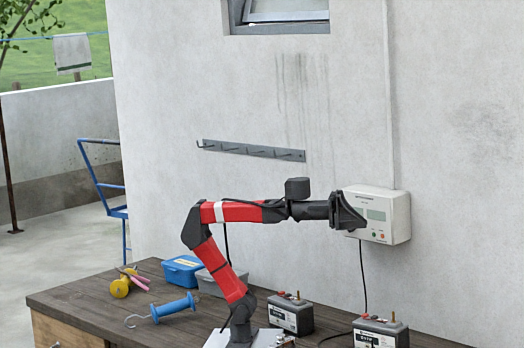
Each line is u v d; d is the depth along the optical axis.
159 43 3.335
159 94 3.397
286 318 2.714
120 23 3.493
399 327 2.464
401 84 2.543
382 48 2.568
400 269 2.681
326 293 2.937
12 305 5.776
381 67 2.584
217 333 2.736
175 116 3.350
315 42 2.755
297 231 2.981
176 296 3.135
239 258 3.235
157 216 3.565
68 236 7.375
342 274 2.865
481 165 2.399
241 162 3.123
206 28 3.120
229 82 3.087
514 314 2.414
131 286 3.279
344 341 2.636
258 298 3.054
